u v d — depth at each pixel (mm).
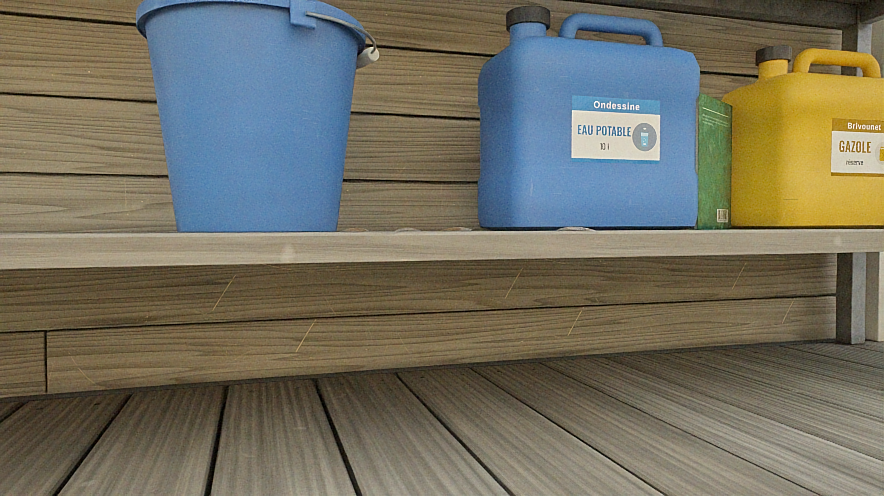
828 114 966
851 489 623
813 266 1449
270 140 701
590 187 845
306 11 679
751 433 789
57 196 995
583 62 836
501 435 781
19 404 945
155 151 1035
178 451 732
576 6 1252
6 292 980
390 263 1157
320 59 723
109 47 1011
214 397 965
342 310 1134
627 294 1307
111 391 1009
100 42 1008
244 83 684
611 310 1296
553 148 831
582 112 841
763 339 1412
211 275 1067
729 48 1362
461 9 1182
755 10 1286
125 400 973
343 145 792
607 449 732
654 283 1326
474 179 1200
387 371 1136
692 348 1345
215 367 1072
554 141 831
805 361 1215
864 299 1388
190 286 1057
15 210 979
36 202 987
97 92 1008
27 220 984
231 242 553
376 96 1139
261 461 700
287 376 1102
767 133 992
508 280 1228
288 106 704
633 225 871
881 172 1001
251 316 1088
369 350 1150
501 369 1146
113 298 1024
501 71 865
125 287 1029
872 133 993
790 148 960
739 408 897
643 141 870
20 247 507
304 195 733
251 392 995
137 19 721
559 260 1259
